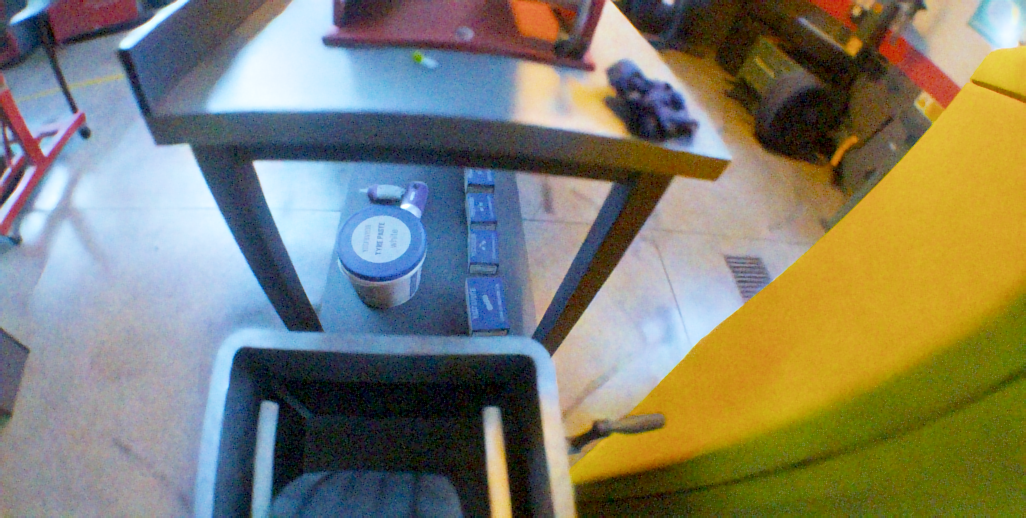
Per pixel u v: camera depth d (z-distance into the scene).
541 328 0.850
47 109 1.221
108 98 1.390
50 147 0.932
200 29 0.304
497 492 0.434
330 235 1.254
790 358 0.422
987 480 0.145
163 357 0.853
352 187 1.180
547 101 0.389
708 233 1.717
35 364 0.634
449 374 0.543
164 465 0.693
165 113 0.267
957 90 1.532
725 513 0.436
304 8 0.438
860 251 0.486
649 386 1.196
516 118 0.357
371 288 0.880
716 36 3.486
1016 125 0.188
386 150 0.396
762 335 0.638
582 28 0.449
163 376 0.824
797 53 2.225
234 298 1.032
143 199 1.121
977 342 0.144
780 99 2.144
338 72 0.349
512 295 1.083
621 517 0.663
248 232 0.448
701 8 3.221
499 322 0.968
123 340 0.827
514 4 0.536
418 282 1.008
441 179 1.285
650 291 1.429
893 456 0.212
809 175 2.471
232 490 0.348
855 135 2.511
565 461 0.430
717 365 0.745
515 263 1.150
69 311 0.785
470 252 1.068
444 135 0.357
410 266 0.863
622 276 1.440
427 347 0.477
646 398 1.123
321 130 0.328
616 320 1.318
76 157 1.119
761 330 0.676
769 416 0.338
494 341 0.503
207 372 0.881
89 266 0.898
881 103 2.213
